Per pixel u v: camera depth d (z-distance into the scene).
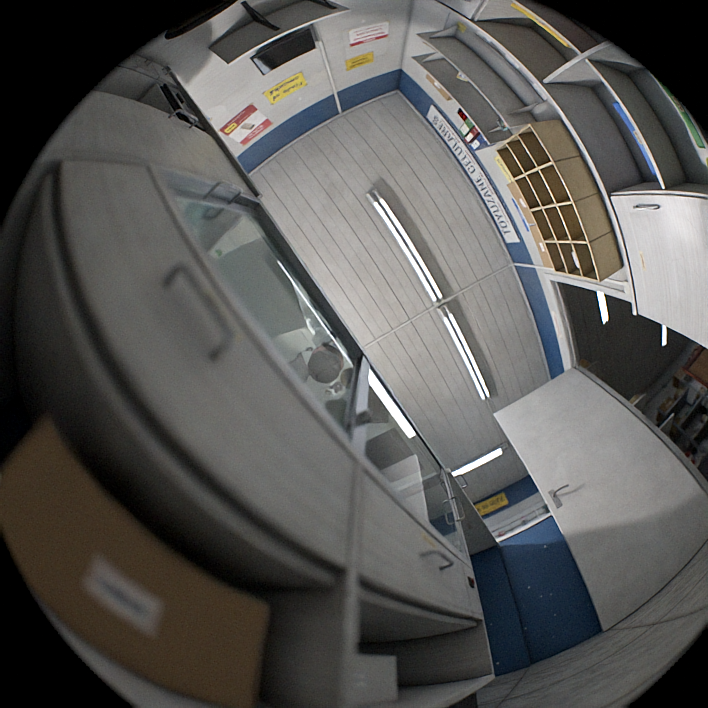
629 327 2.465
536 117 0.647
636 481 0.949
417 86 1.136
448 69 0.690
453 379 2.802
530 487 3.364
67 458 0.076
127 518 0.106
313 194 1.932
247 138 1.214
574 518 1.105
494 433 3.166
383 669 0.225
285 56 0.485
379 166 1.822
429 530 0.486
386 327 2.537
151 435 0.134
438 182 1.890
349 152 1.744
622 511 0.897
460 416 3.026
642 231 0.411
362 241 2.160
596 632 0.496
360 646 0.508
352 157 1.774
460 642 0.411
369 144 1.708
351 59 0.749
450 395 2.893
